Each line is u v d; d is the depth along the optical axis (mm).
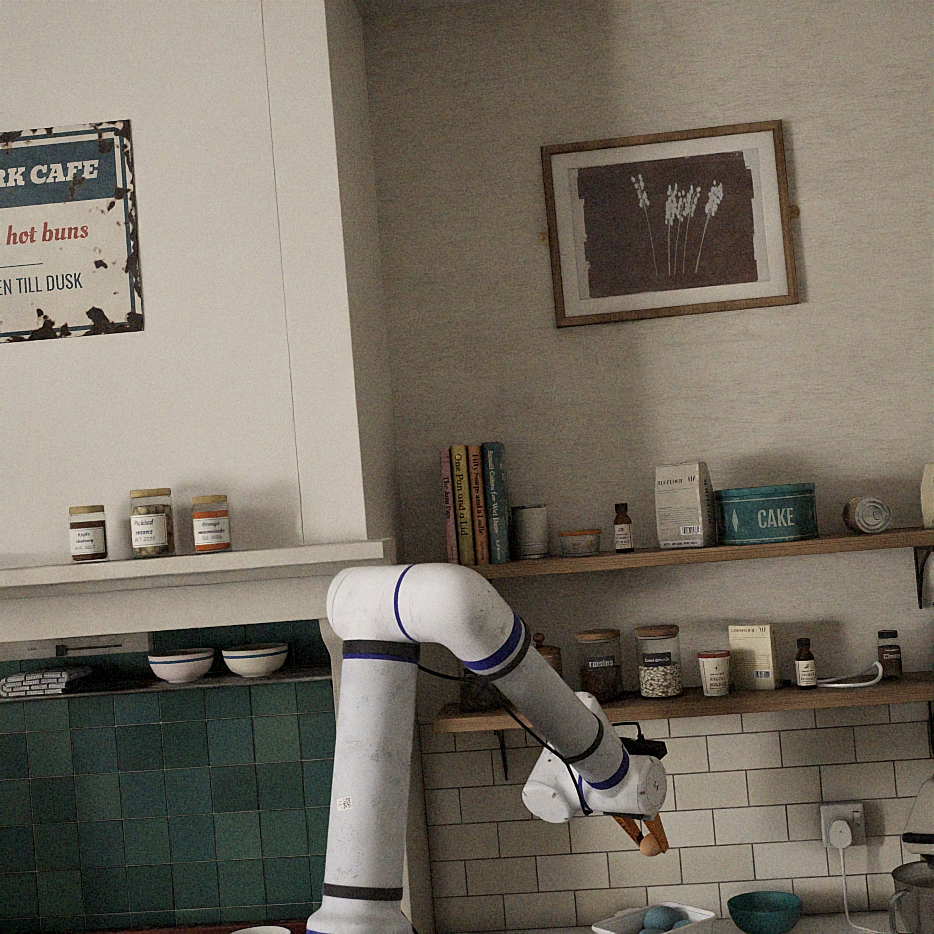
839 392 3029
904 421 3015
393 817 2146
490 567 2874
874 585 3016
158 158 2707
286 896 3117
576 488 3079
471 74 3116
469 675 2933
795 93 3048
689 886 3034
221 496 2591
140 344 2704
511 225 3102
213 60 2699
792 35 3051
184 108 2703
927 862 2579
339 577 2264
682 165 3061
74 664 3171
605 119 3086
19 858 3176
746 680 2944
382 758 2153
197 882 3136
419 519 3111
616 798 2479
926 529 2860
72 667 3083
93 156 2715
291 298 2678
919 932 2532
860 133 3034
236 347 2686
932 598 3004
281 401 2676
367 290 2900
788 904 2951
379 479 2850
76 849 3164
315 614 2645
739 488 2996
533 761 3070
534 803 2567
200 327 2693
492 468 2884
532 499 3088
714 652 2917
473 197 3111
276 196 2685
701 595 3050
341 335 2667
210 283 2693
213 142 2697
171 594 2672
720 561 3047
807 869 3011
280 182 2683
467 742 3084
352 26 2996
